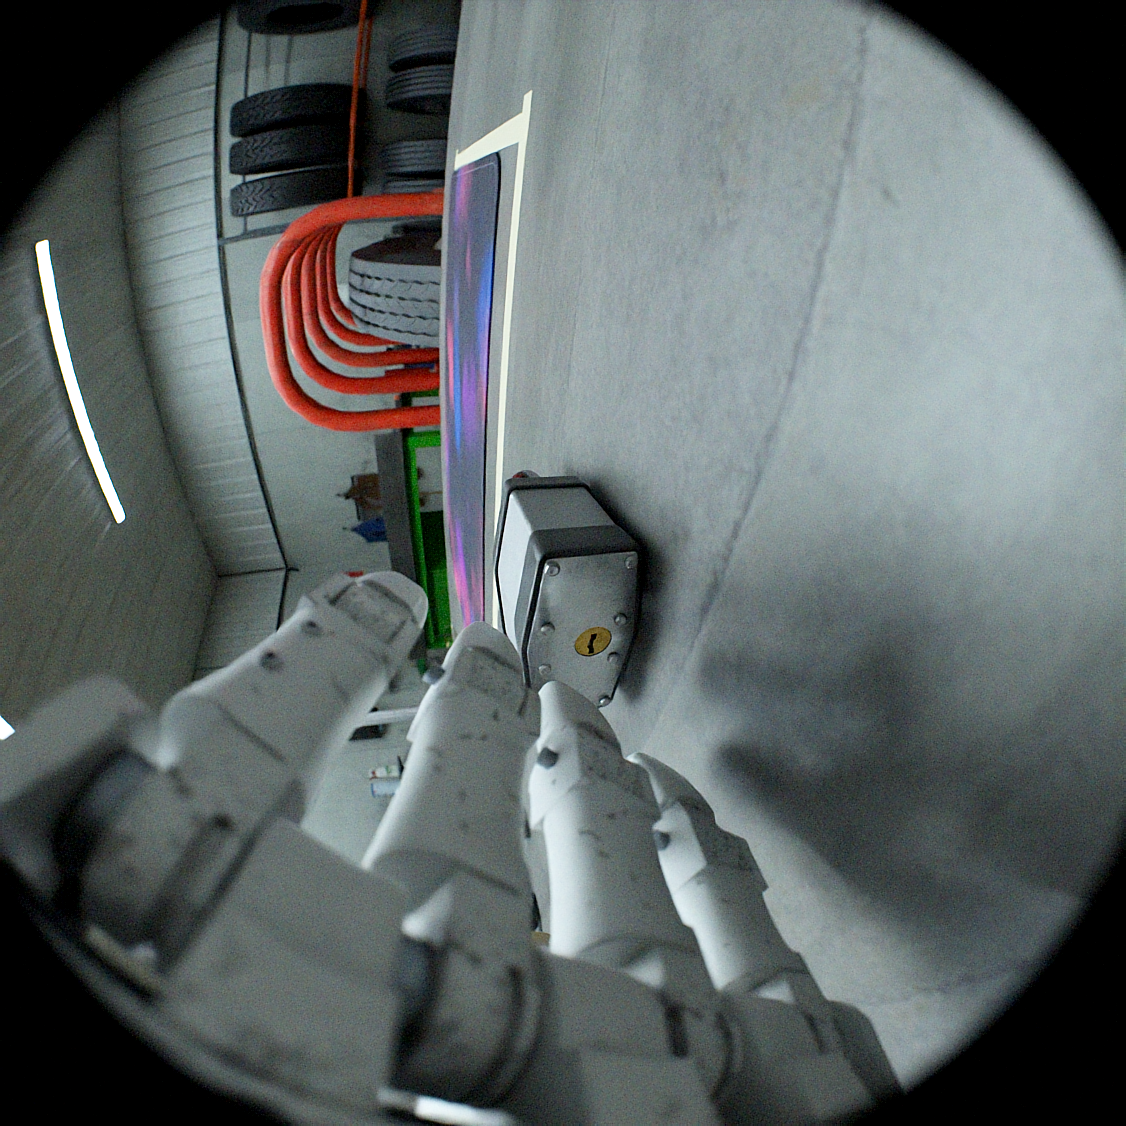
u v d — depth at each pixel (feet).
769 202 0.185
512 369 0.776
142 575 11.151
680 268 0.275
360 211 2.741
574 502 0.429
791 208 0.173
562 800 0.189
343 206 2.674
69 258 6.015
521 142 0.575
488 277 0.888
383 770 12.270
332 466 16.017
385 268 3.624
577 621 0.385
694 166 0.231
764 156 0.176
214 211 9.118
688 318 0.279
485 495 1.208
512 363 0.772
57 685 6.462
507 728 0.185
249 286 11.049
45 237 4.878
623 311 0.364
